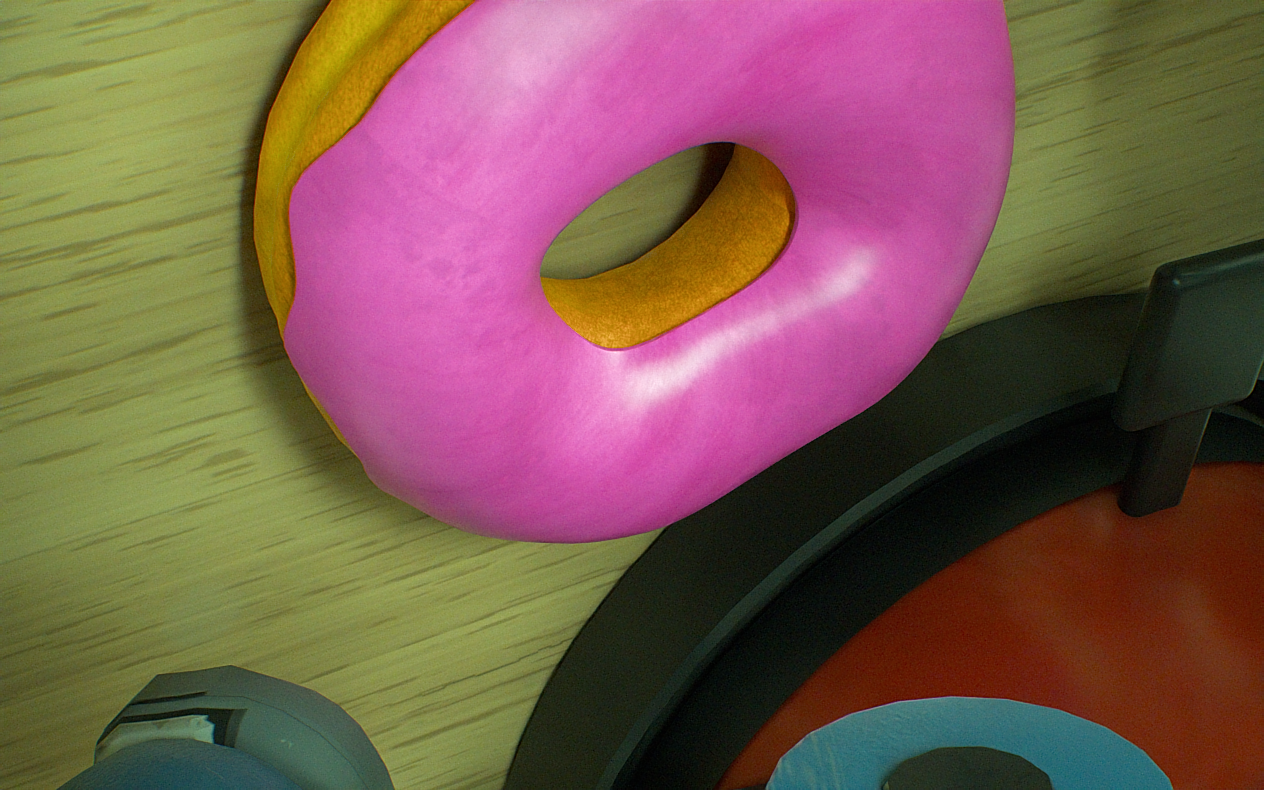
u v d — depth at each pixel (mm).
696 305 319
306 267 278
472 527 317
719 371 315
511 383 294
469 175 271
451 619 376
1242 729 354
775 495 378
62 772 354
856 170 305
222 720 175
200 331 314
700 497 329
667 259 329
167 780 166
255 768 171
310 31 293
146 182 295
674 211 343
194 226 303
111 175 292
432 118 268
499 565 374
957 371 384
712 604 376
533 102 269
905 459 374
